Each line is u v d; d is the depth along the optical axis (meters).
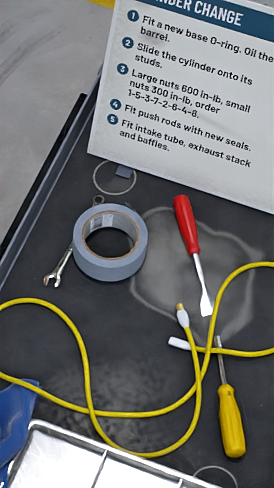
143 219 1.830
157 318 1.744
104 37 3.119
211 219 1.833
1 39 3.108
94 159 1.885
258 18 1.684
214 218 1.834
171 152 1.832
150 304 1.756
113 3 3.178
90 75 3.055
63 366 1.702
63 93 3.024
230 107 1.764
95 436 1.650
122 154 1.861
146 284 1.773
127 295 1.763
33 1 3.176
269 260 1.798
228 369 1.705
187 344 1.713
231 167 1.812
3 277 1.767
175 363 1.708
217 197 1.853
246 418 1.668
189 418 1.666
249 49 1.711
